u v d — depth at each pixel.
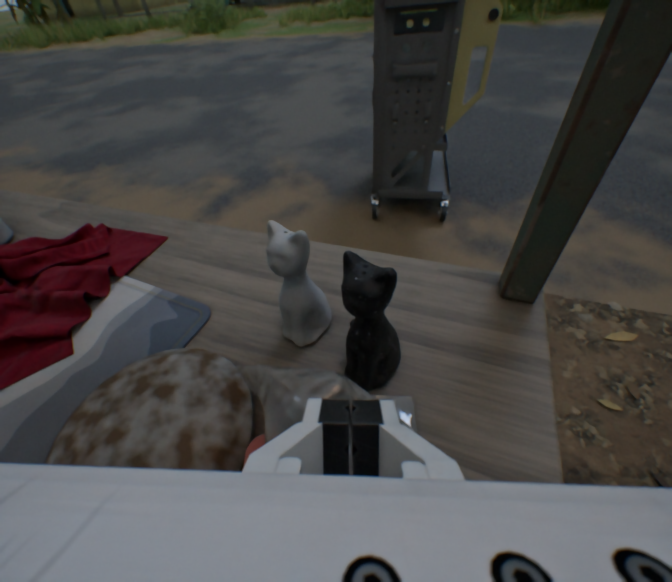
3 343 0.301
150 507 0.057
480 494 0.059
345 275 0.202
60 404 0.265
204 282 0.359
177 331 0.309
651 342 1.103
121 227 0.459
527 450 0.212
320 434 0.096
